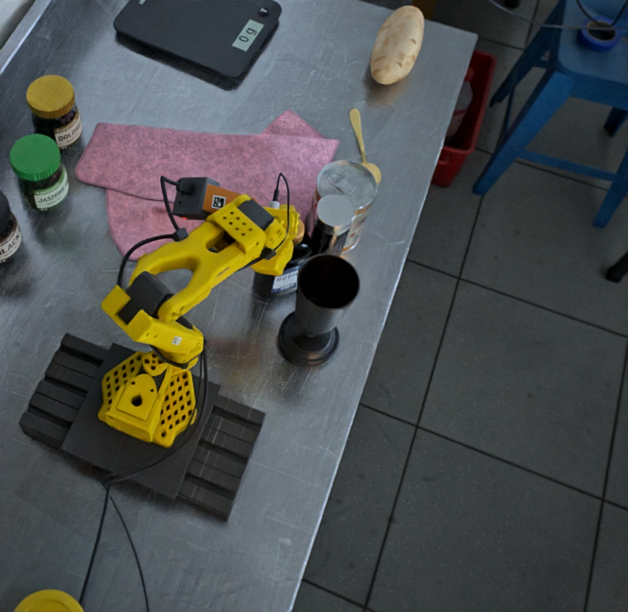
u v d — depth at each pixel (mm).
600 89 1717
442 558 1660
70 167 1128
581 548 1664
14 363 986
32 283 1039
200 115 1169
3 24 1131
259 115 1167
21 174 1009
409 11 1187
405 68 1158
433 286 1967
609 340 1889
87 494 906
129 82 1203
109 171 1117
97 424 898
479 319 1921
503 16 2404
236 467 877
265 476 913
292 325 979
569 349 1880
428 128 1150
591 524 1687
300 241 919
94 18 1269
